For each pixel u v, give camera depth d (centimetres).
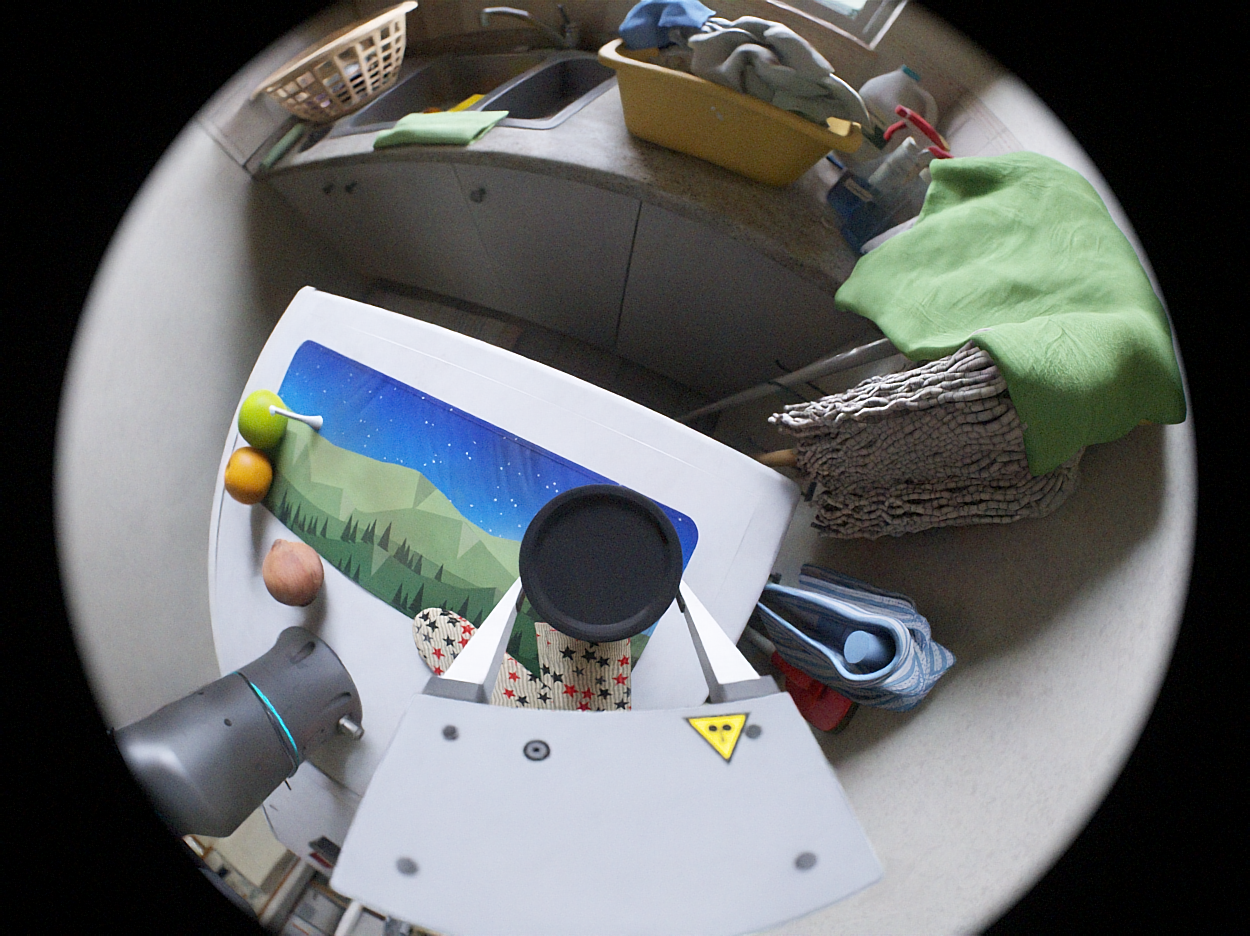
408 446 29.9
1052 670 8.4
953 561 22.9
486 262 79.3
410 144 33.9
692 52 19.1
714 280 58.5
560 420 31.4
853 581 28.5
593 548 18.9
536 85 39.5
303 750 17.8
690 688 32.5
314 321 28.5
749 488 33.2
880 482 25.4
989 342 10.3
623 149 37.5
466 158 37.1
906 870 8.4
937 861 6.9
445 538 30.2
